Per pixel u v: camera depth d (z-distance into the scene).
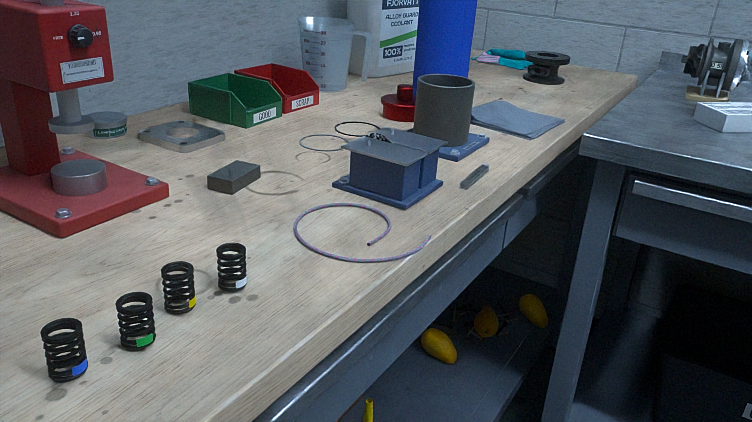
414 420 1.431
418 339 1.709
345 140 1.049
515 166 0.987
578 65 1.808
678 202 1.058
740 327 1.585
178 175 0.870
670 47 1.668
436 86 0.982
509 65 1.688
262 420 0.547
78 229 0.701
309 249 0.700
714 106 1.192
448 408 1.473
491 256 1.076
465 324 1.782
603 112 1.420
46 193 0.745
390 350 0.801
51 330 0.484
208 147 0.980
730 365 1.618
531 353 1.684
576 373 1.306
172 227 0.728
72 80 0.683
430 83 1.060
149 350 0.525
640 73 1.727
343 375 0.703
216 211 0.774
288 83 1.271
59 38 0.660
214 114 1.101
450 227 0.782
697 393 1.372
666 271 1.867
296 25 1.441
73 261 0.647
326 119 1.155
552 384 1.342
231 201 0.803
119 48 1.064
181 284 0.560
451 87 0.979
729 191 1.044
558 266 2.049
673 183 1.083
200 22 1.198
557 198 1.974
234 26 1.276
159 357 0.518
